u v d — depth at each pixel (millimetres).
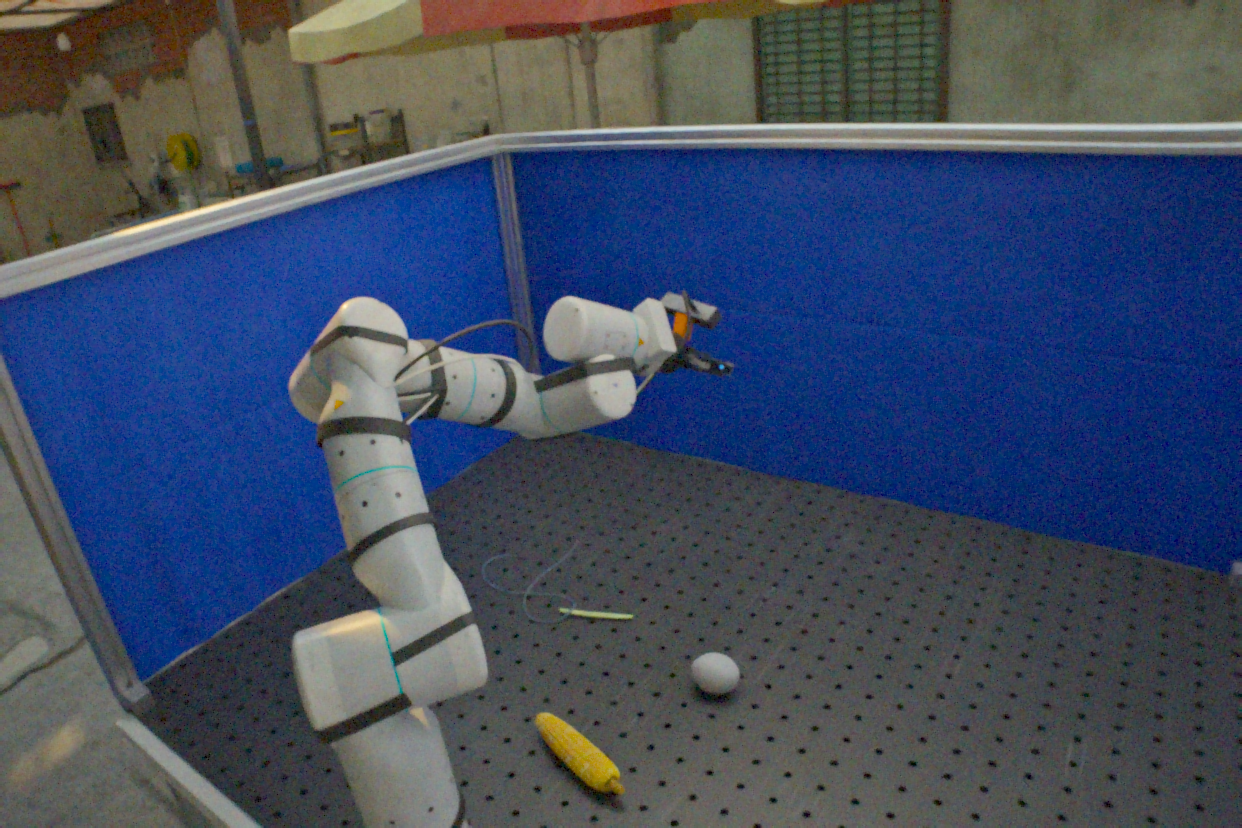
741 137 1571
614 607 1517
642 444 2095
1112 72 3251
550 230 2000
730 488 1859
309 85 6176
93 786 2361
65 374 1253
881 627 1373
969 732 1138
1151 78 3177
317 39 2179
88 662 2925
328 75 6111
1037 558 1482
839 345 1664
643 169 1774
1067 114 3417
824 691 1256
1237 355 1228
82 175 9013
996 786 1047
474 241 1977
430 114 5661
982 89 3586
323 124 6368
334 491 953
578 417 1251
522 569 1662
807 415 1777
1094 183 1260
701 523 1742
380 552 896
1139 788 1009
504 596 1585
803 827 1036
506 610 1544
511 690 1344
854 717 1202
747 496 1819
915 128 1360
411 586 886
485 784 1166
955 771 1080
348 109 6130
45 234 8792
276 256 1542
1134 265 1272
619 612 1502
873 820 1029
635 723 1247
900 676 1262
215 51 6833
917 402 1609
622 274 1920
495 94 5261
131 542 1392
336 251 1657
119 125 8332
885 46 3758
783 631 1399
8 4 6373
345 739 853
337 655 832
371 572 899
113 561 1365
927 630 1349
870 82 3840
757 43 4084
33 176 8577
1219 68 3034
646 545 1691
